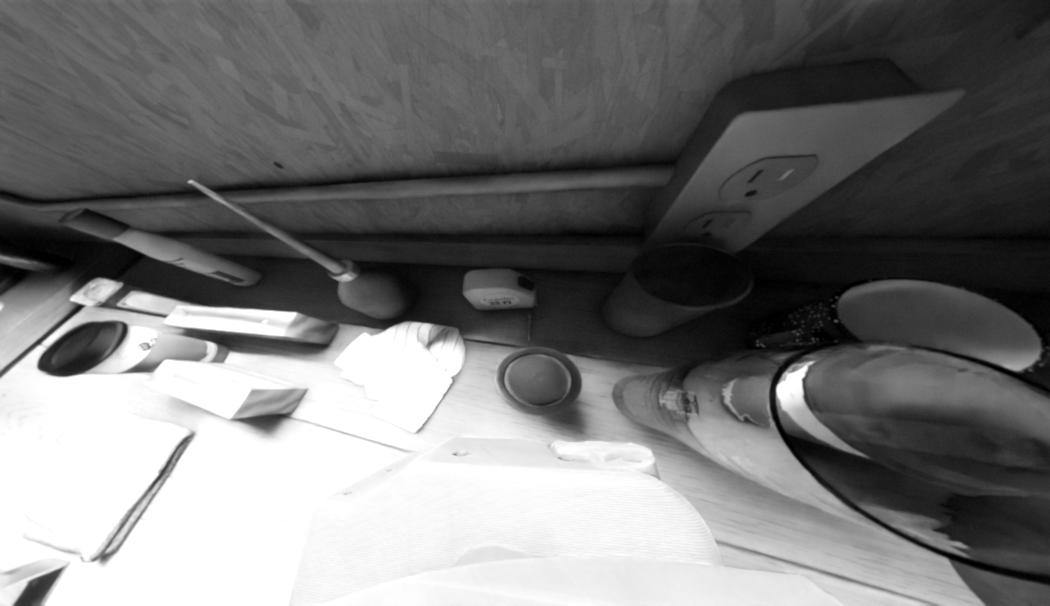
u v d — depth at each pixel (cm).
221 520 23.7
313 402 28.1
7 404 38.5
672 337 23.9
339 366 29.7
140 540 24.3
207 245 44.0
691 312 16.0
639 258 17.5
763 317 21.9
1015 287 19.9
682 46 11.1
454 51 12.6
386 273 27.9
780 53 10.8
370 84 14.9
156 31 14.0
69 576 23.9
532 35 11.6
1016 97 10.9
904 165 14.2
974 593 13.8
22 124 23.6
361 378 27.2
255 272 40.8
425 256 33.0
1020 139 12.2
